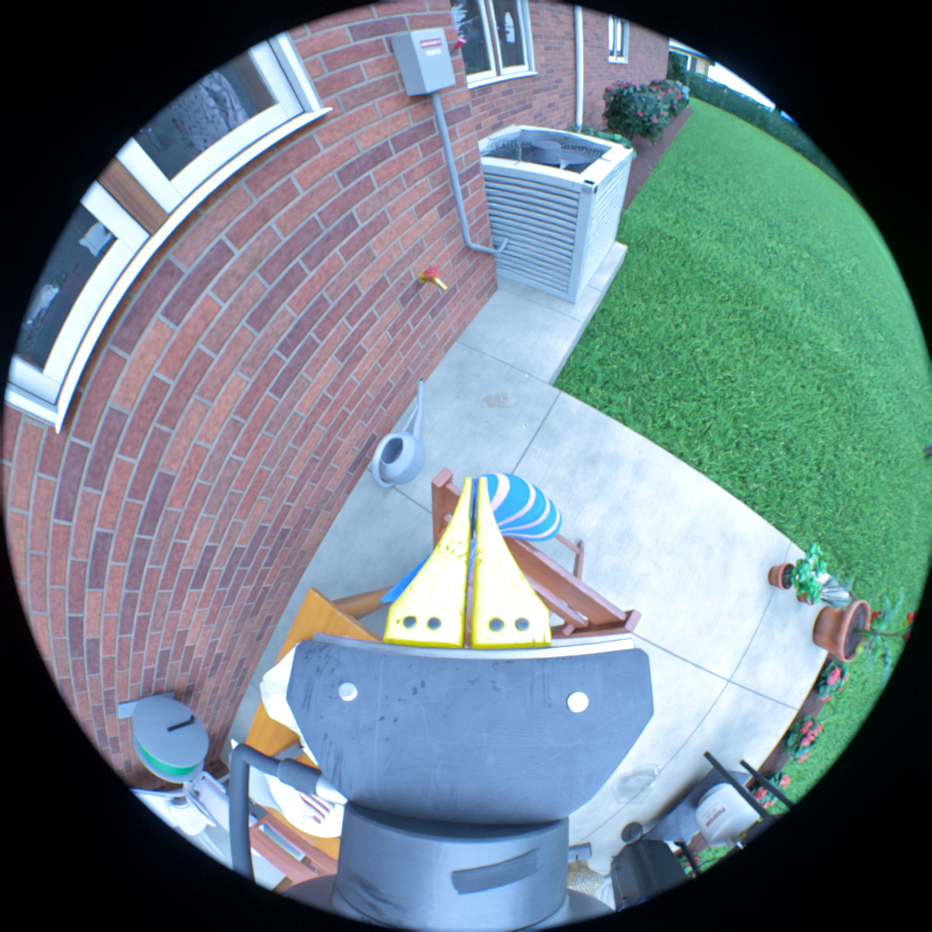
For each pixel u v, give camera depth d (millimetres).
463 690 71
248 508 887
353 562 1360
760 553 1070
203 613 817
